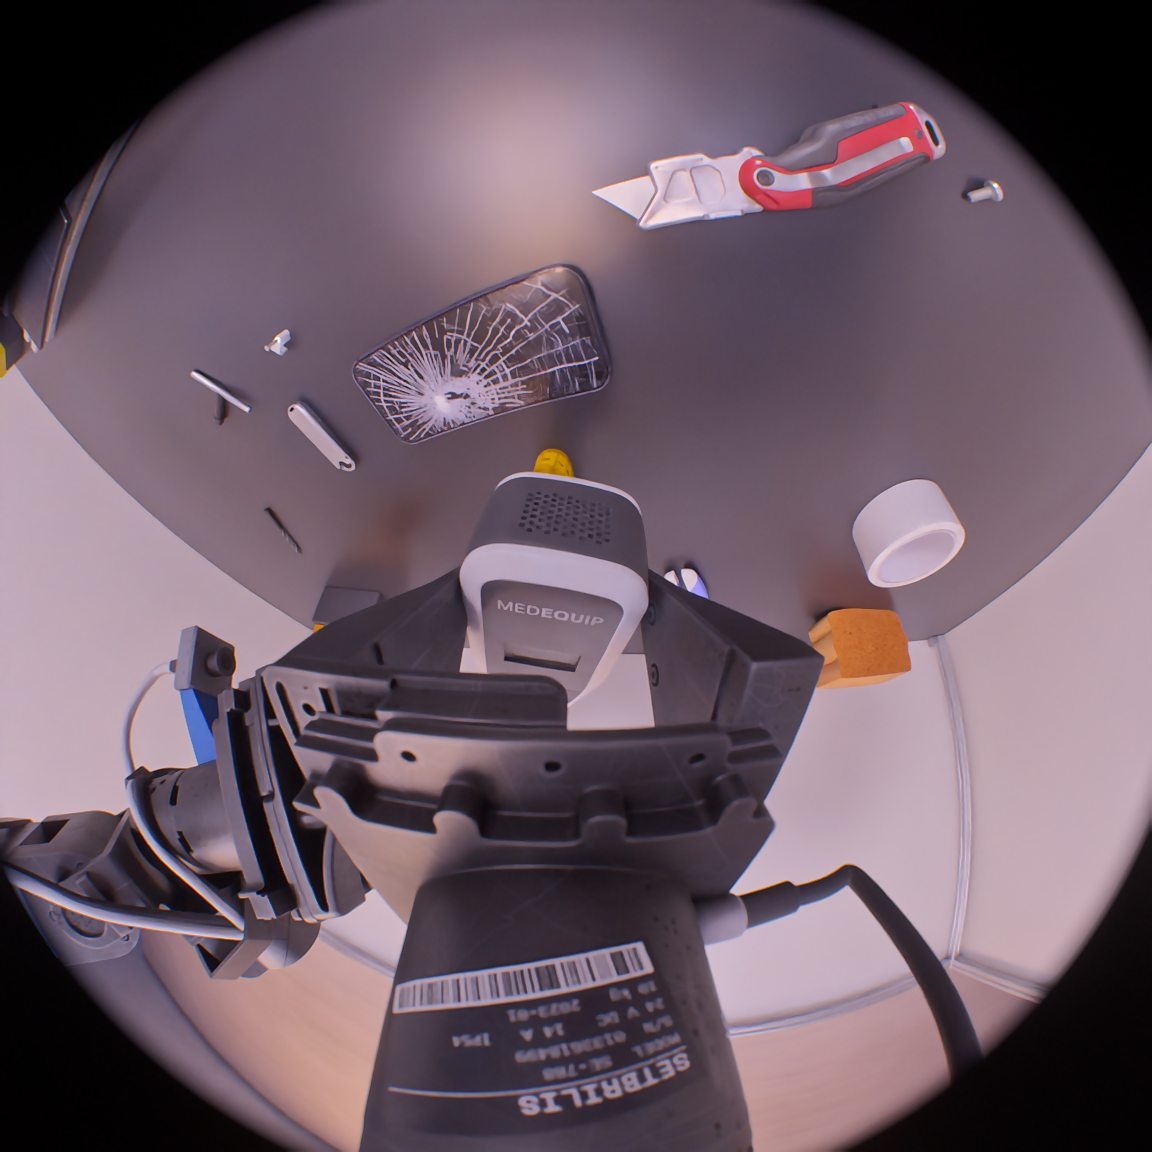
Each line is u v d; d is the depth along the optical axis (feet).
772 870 1.131
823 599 1.173
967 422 0.401
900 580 0.745
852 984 0.590
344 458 0.728
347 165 0.196
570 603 0.352
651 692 0.373
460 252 0.364
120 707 0.729
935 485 0.569
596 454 0.731
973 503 0.575
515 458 0.759
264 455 0.735
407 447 0.737
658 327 0.465
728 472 0.723
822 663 0.196
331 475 0.820
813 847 1.132
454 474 0.814
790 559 0.977
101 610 0.689
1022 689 0.701
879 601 1.137
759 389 0.529
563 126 0.190
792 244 0.285
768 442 0.629
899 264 0.231
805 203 0.197
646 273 0.385
